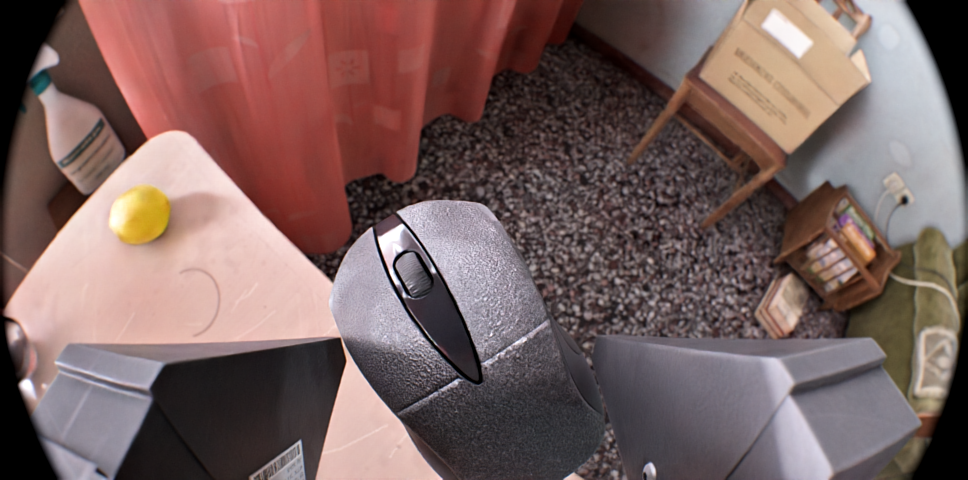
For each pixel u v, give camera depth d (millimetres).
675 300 1272
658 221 1387
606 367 123
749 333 1278
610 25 1586
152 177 344
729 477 54
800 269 1335
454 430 109
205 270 322
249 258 336
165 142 362
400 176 1186
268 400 76
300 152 709
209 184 355
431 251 130
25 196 372
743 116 1040
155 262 312
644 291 1263
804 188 1468
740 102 1019
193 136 544
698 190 1493
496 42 1074
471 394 110
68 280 277
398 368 115
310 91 610
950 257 887
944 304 786
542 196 1332
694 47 1413
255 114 599
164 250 319
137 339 280
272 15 443
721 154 1358
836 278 1281
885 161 1089
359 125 996
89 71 390
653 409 87
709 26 1304
